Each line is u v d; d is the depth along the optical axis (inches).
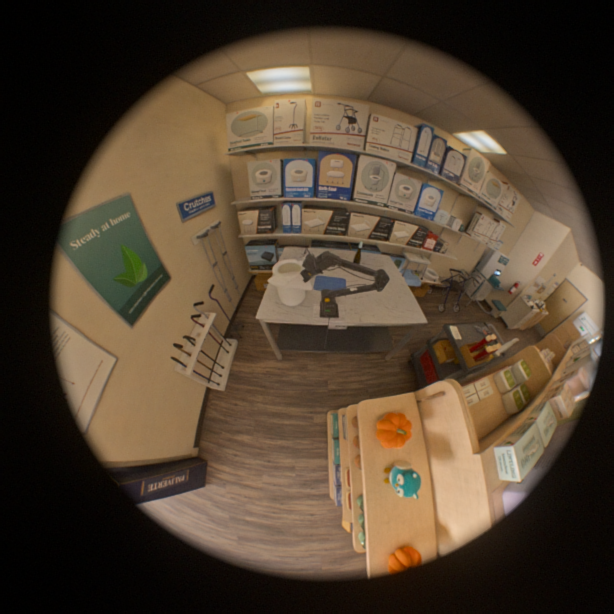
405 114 32.40
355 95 27.46
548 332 75.37
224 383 53.10
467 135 27.60
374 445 16.73
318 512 23.33
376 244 89.13
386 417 18.26
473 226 61.71
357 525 10.17
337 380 62.66
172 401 28.54
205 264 50.77
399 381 62.97
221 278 64.32
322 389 59.30
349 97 29.22
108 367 11.11
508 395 19.08
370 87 21.00
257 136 34.26
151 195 18.77
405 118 33.97
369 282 56.55
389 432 15.57
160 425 20.72
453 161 37.47
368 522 7.70
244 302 89.48
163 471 12.51
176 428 26.13
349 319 43.22
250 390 54.77
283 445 41.30
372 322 43.11
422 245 75.73
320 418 50.53
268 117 29.06
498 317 100.85
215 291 59.97
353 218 64.65
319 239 86.85
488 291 106.57
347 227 71.42
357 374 65.17
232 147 35.37
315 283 53.00
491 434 15.34
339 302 47.64
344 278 56.75
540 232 45.34
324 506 25.25
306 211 61.51
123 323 16.85
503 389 21.07
